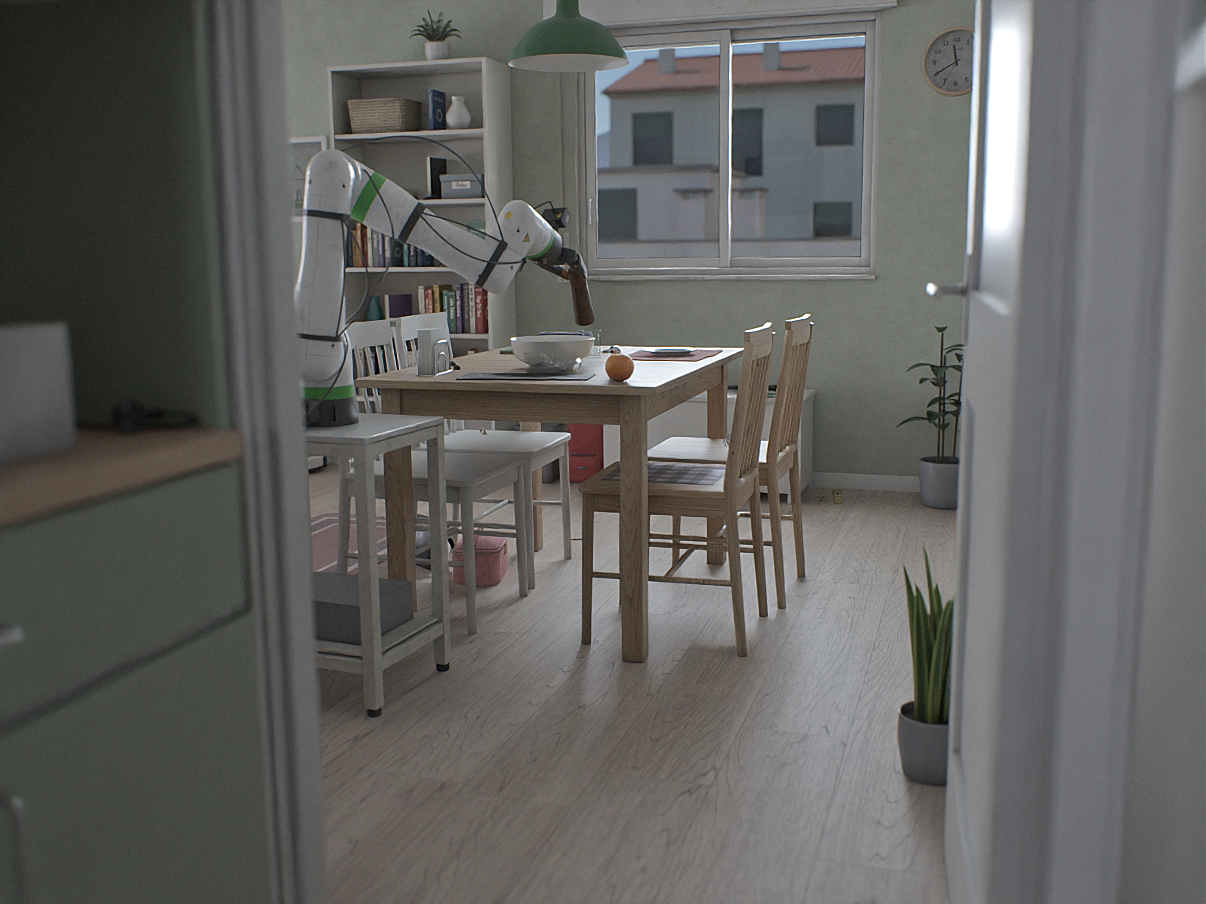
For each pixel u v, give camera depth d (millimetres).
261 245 1353
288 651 1429
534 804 2384
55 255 1349
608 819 2318
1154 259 1054
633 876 2106
